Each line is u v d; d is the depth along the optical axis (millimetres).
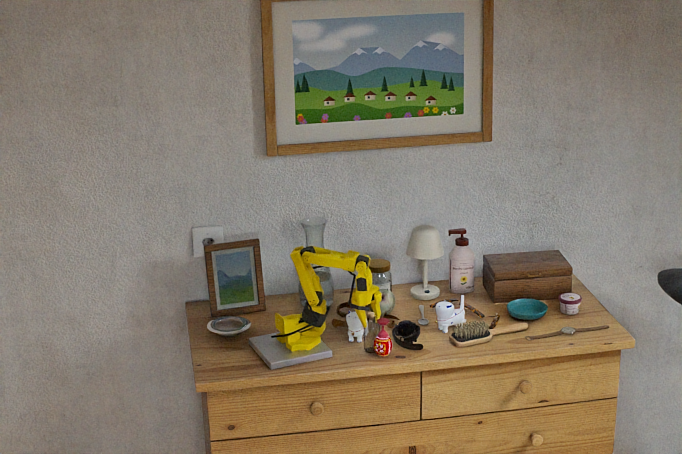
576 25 3238
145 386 3382
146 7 3028
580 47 3261
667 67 3324
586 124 3341
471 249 3291
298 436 2958
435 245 3227
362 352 2979
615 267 3509
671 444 3763
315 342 2973
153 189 3193
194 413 3437
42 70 3035
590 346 2985
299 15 3088
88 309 3276
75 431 3393
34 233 3177
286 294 3337
